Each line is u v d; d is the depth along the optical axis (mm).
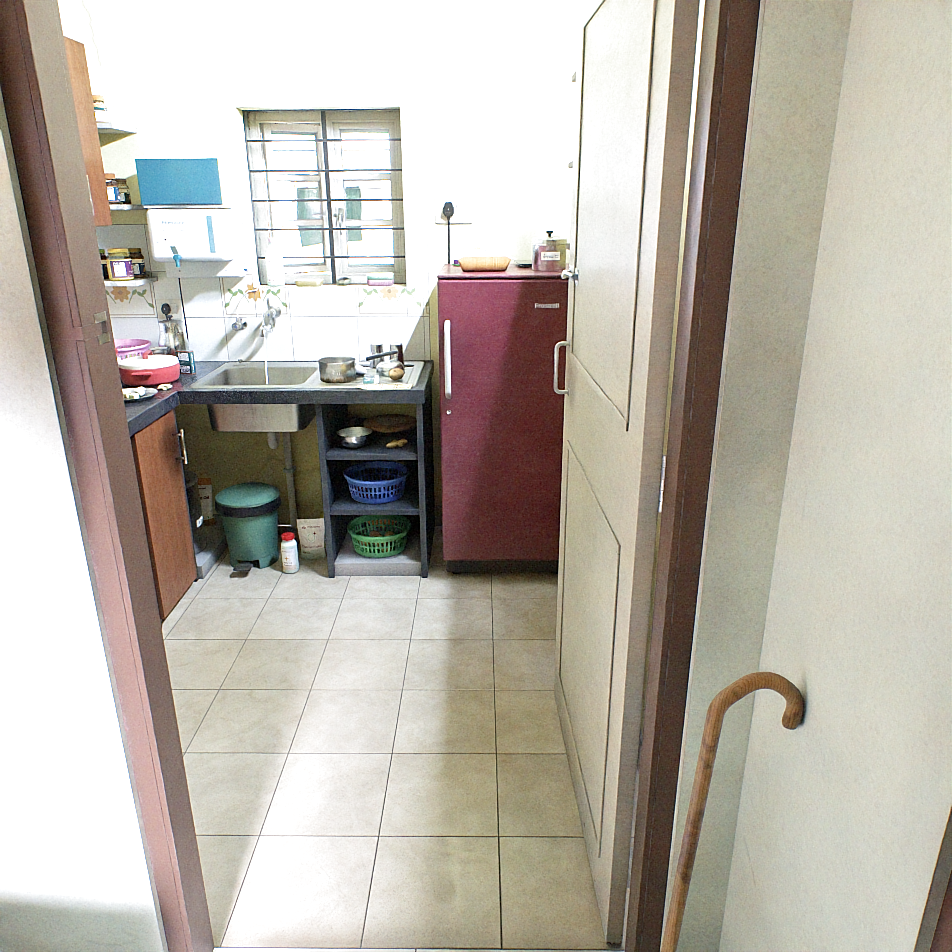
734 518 1116
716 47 925
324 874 1768
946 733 717
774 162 953
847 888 912
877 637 842
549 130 3098
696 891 1361
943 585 721
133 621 1206
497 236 3240
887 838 822
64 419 1093
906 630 784
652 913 1402
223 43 3007
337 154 3301
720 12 912
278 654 2638
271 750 2172
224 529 3239
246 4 2960
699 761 1067
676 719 1256
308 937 1616
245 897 1710
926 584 749
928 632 746
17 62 940
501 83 3042
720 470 1091
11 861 1358
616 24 1363
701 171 986
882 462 830
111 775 1290
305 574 3210
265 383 3323
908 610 780
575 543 1923
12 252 1001
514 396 2851
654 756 1282
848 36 905
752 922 1233
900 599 795
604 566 1546
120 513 1160
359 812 1948
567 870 1774
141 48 3016
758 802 1205
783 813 1105
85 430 1100
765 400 1056
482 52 3006
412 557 3223
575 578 1931
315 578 3175
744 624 1176
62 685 1230
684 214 1635
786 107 931
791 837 1077
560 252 2804
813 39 906
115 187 3013
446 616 2874
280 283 3344
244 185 3197
